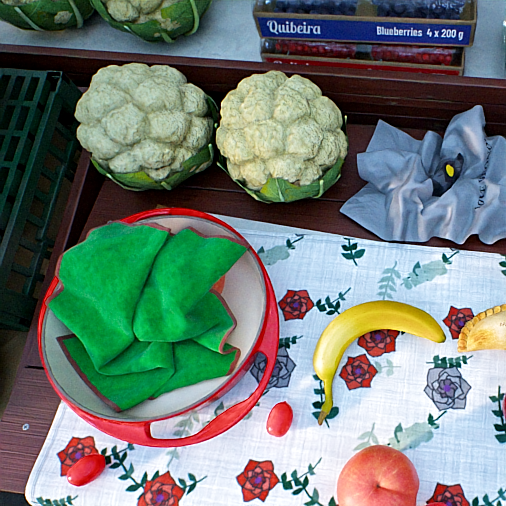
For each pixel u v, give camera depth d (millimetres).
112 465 502
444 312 559
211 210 628
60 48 654
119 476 496
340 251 596
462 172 618
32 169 578
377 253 595
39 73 597
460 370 534
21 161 573
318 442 506
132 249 504
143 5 606
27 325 596
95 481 495
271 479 492
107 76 543
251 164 531
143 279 500
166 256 505
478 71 659
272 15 578
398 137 649
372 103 659
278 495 484
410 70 628
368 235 607
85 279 502
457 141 613
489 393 523
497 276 579
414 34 584
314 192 576
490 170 621
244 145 524
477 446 500
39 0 629
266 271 534
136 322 506
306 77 631
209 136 589
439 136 641
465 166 615
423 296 570
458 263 584
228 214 625
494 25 694
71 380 508
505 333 513
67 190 687
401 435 506
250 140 517
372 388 528
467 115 593
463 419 513
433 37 586
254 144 518
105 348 510
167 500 483
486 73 657
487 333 518
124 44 698
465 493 484
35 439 516
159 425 518
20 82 604
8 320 567
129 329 508
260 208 627
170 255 505
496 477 489
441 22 567
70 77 685
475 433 506
